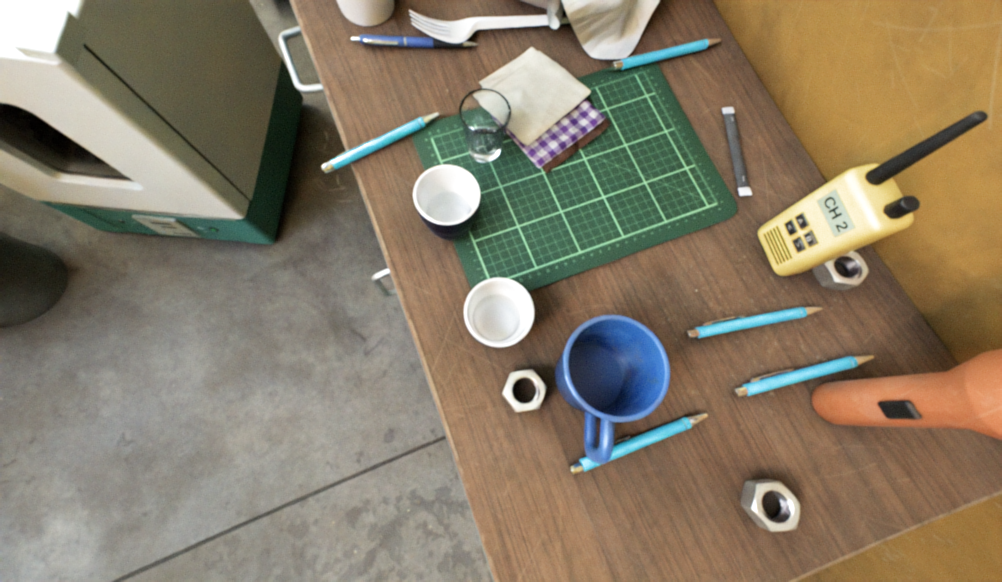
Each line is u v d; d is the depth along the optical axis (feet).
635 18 1.742
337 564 3.503
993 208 1.267
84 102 2.402
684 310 1.472
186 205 3.469
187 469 3.634
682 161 1.623
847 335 1.479
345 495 3.634
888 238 1.525
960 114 1.262
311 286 4.103
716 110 1.703
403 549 3.552
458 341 1.398
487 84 1.670
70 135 2.700
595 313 1.451
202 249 4.144
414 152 1.582
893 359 1.465
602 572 1.244
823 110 1.576
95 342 3.869
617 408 1.257
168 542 3.496
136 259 4.085
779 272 1.502
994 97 1.196
